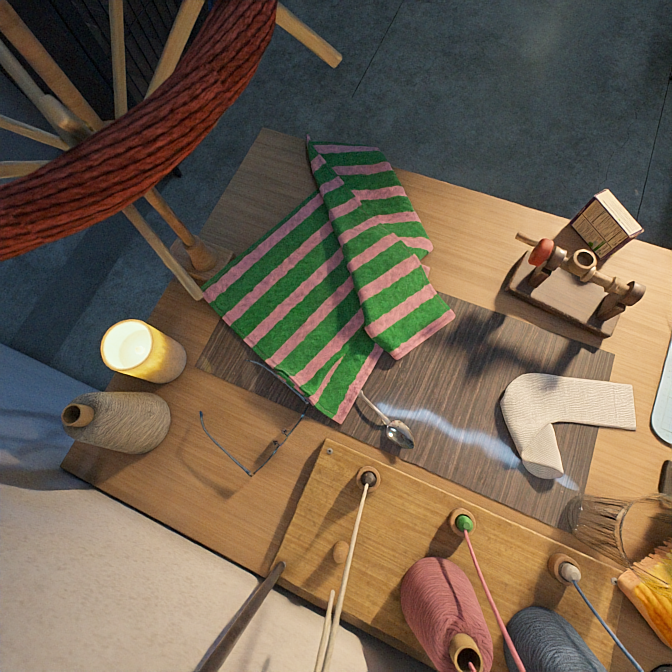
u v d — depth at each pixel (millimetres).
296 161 717
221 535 525
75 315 1605
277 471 547
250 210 689
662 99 1769
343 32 2033
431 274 628
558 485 518
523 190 1662
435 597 393
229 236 674
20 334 1593
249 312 621
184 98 204
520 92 1833
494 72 1882
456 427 549
